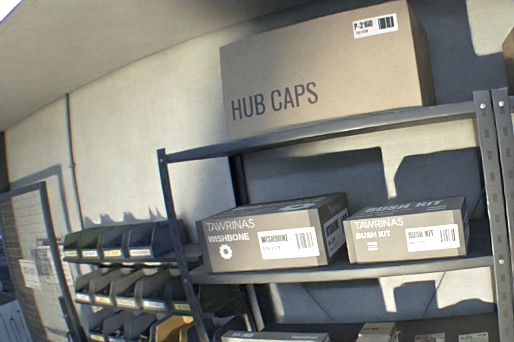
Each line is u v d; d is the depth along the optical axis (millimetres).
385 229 1018
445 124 1399
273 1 1318
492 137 930
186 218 1573
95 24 1002
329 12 1408
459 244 989
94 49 1206
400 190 1441
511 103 921
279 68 1018
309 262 1057
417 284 1469
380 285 1487
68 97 1628
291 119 1026
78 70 1356
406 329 1389
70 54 1147
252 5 1306
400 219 1008
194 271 1121
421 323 1423
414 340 1295
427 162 1420
